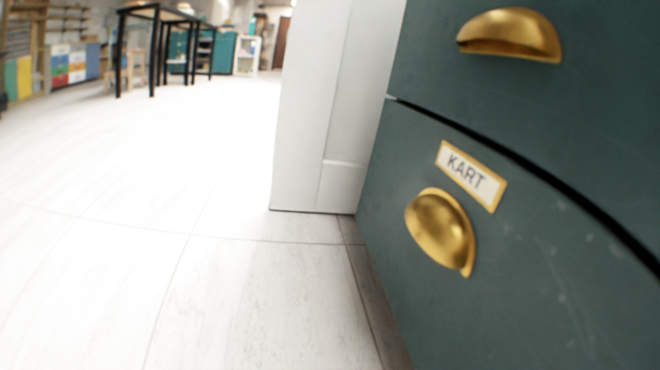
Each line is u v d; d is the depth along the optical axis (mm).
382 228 319
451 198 187
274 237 457
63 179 412
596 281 64
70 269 231
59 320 154
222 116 1203
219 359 227
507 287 121
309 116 439
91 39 2541
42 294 162
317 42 374
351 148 505
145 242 353
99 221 350
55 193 355
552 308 86
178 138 822
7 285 114
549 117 100
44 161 446
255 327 283
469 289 155
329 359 263
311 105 430
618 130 57
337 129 480
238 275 355
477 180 159
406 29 272
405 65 277
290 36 361
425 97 234
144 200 454
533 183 112
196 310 278
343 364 259
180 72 3610
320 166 494
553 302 87
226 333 262
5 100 884
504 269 127
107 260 285
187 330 247
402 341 300
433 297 195
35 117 835
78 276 231
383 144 336
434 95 218
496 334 120
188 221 436
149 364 184
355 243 488
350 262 436
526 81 113
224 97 1764
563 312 78
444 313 177
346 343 288
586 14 58
